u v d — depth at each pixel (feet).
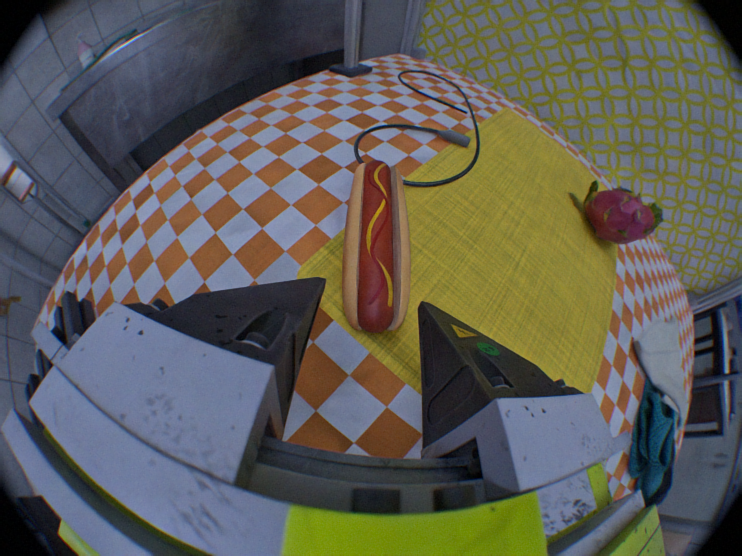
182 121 2.676
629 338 0.581
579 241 0.716
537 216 0.728
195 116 2.818
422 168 0.746
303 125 0.815
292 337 0.171
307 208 0.650
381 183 0.564
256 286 0.226
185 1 1.018
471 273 0.606
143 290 0.502
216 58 1.318
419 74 1.162
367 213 0.533
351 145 0.777
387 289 0.465
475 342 0.231
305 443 0.422
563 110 0.974
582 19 0.406
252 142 0.760
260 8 1.140
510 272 0.620
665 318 0.648
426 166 0.753
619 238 0.590
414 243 0.624
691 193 0.490
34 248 1.071
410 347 0.519
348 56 0.985
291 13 1.395
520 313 0.574
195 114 2.789
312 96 0.926
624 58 0.397
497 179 0.775
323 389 0.474
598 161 1.015
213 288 0.534
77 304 0.362
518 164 0.843
